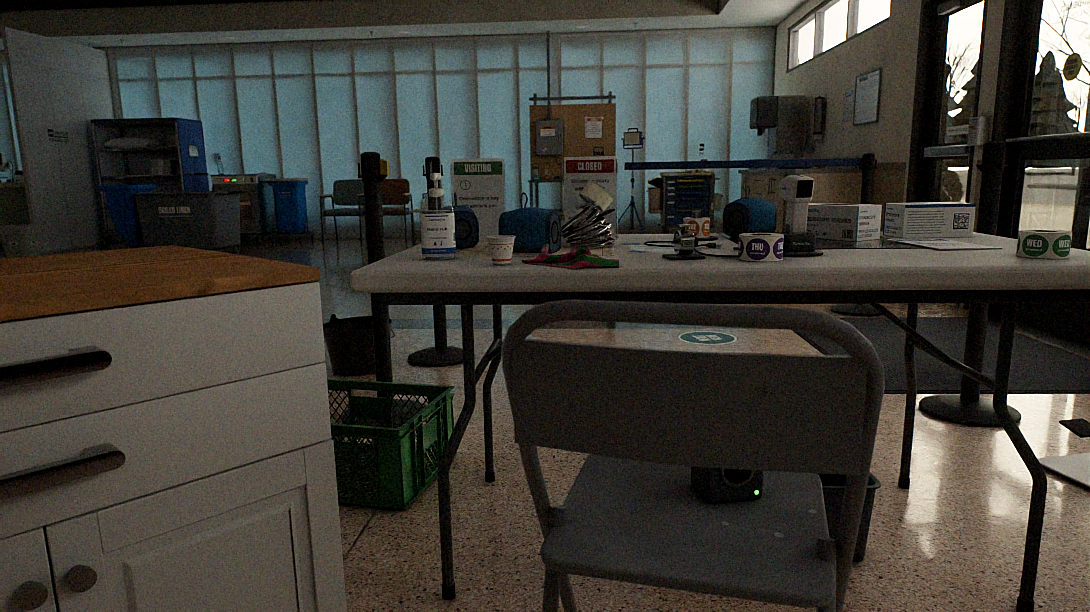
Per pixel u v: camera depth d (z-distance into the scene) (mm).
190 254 1291
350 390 2388
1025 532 1799
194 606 991
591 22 9080
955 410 2607
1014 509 1920
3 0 9283
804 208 1466
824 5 7552
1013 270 1276
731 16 8866
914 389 1996
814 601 782
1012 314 1433
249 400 1016
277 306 1030
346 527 1884
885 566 1657
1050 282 1273
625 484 1069
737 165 4475
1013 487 2051
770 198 7255
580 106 9792
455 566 1688
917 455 2289
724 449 719
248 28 9196
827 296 1344
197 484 974
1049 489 2034
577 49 9744
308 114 10174
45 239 9082
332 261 7751
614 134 9830
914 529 1823
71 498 868
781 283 1308
